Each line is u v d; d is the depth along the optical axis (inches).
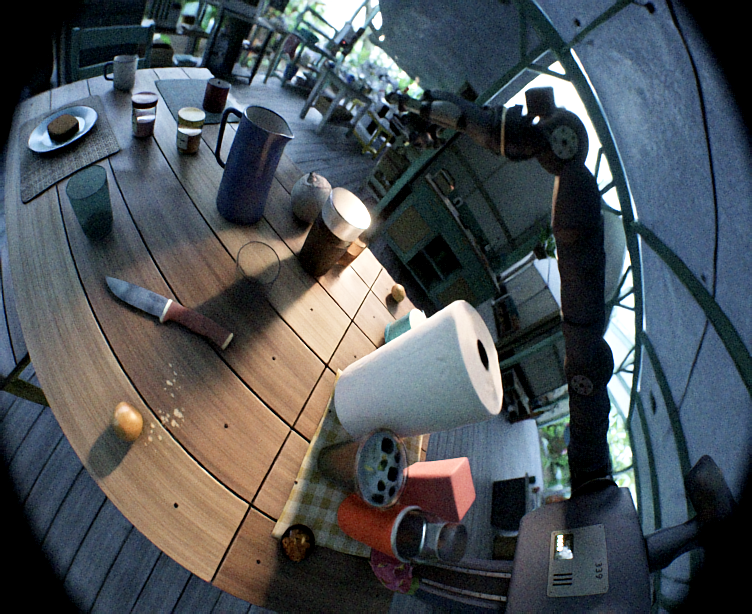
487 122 6.91
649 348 53.24
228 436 8.82
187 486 5.92
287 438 11.32
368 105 111.27
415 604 27.96
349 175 100.29
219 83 14.84
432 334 9.83
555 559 5.92
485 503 65.78
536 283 202.58
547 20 26.18
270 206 18.01
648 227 37.01
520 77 62.41
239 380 10.71
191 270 10.59
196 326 9.58
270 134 10.42
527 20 33.18
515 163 68.14
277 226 17.75
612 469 87.28
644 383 63.65
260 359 12.26
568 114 4.47
